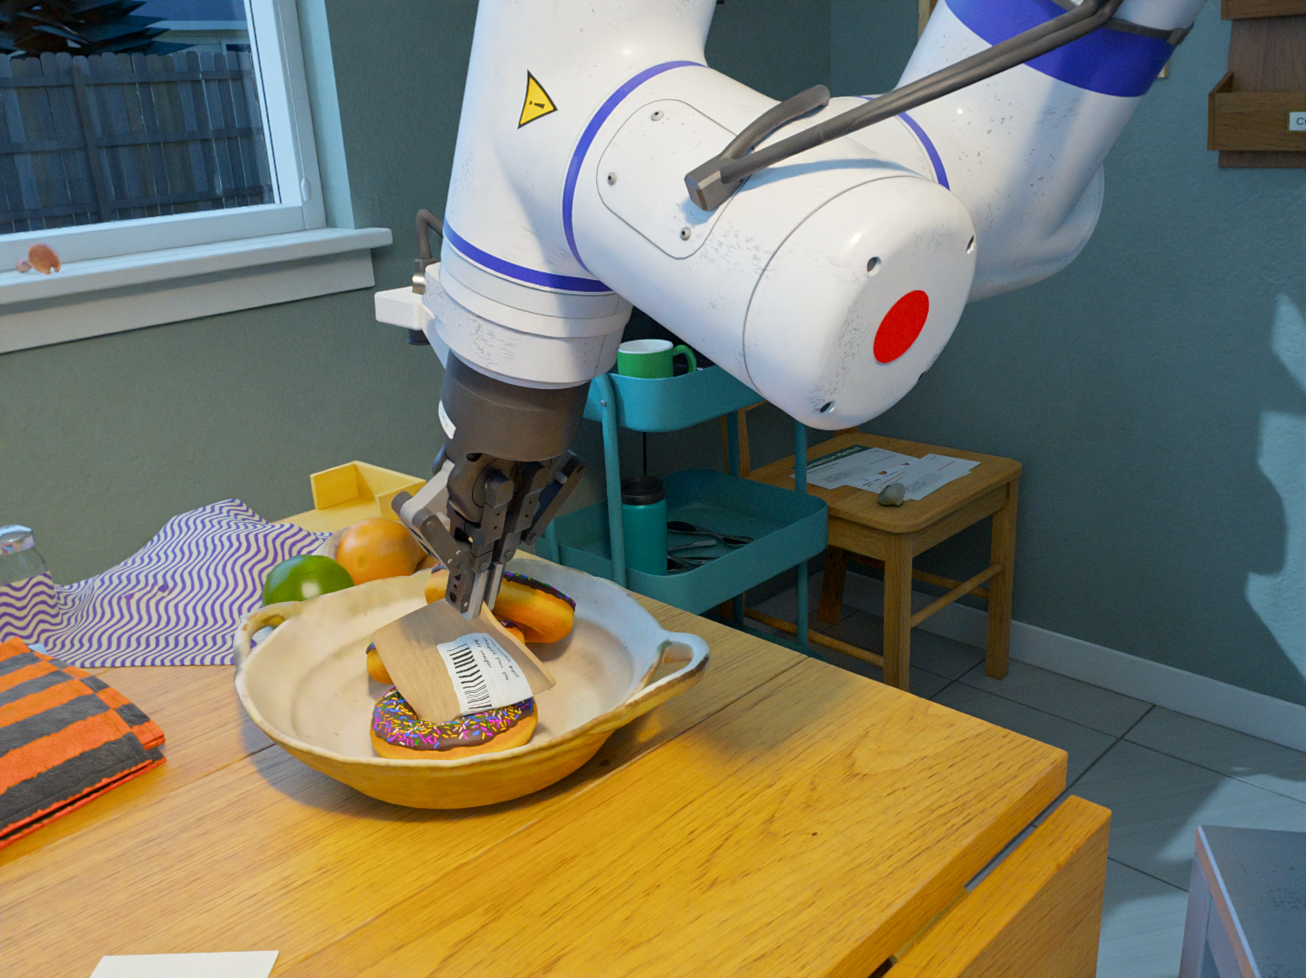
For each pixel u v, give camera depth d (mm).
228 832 680
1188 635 2104
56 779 701
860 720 761
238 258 1464
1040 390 2179
